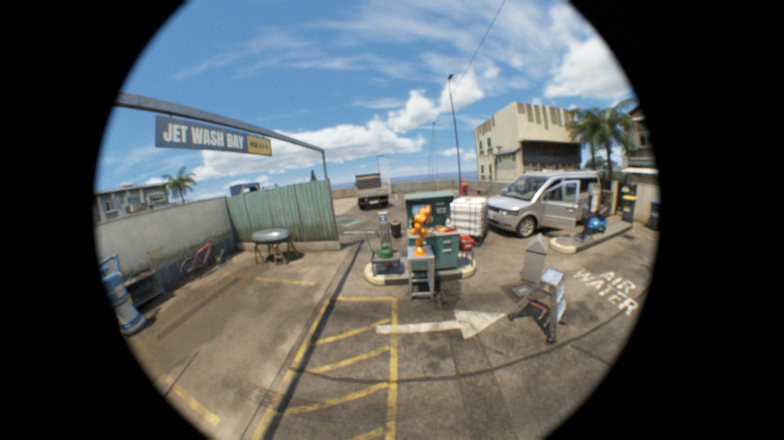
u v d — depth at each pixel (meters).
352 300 2.678
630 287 0.946
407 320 2.112
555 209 3.195
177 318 1.706
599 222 2.475
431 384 1.159
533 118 9.286
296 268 3.949
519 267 2.707
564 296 1.262
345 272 3.640
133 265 1.691
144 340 0.945
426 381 1.203
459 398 0.946
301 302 2.652
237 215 5.122
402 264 3.456
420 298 2.536
